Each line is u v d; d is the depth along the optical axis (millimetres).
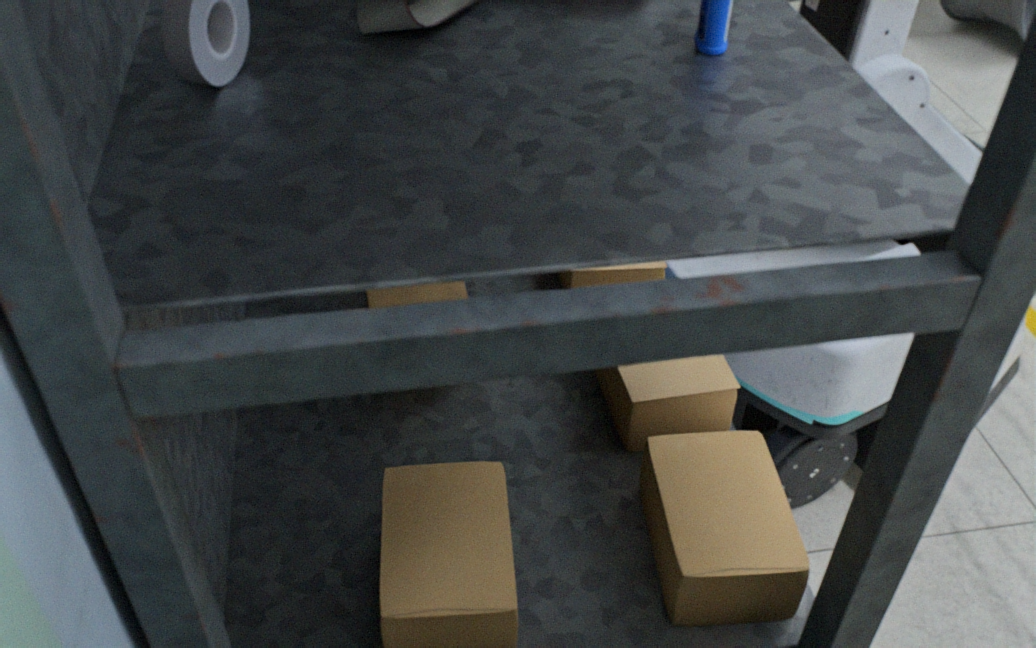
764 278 473
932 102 2639
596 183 533
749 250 487
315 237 494
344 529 846
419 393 976
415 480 799
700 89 620
